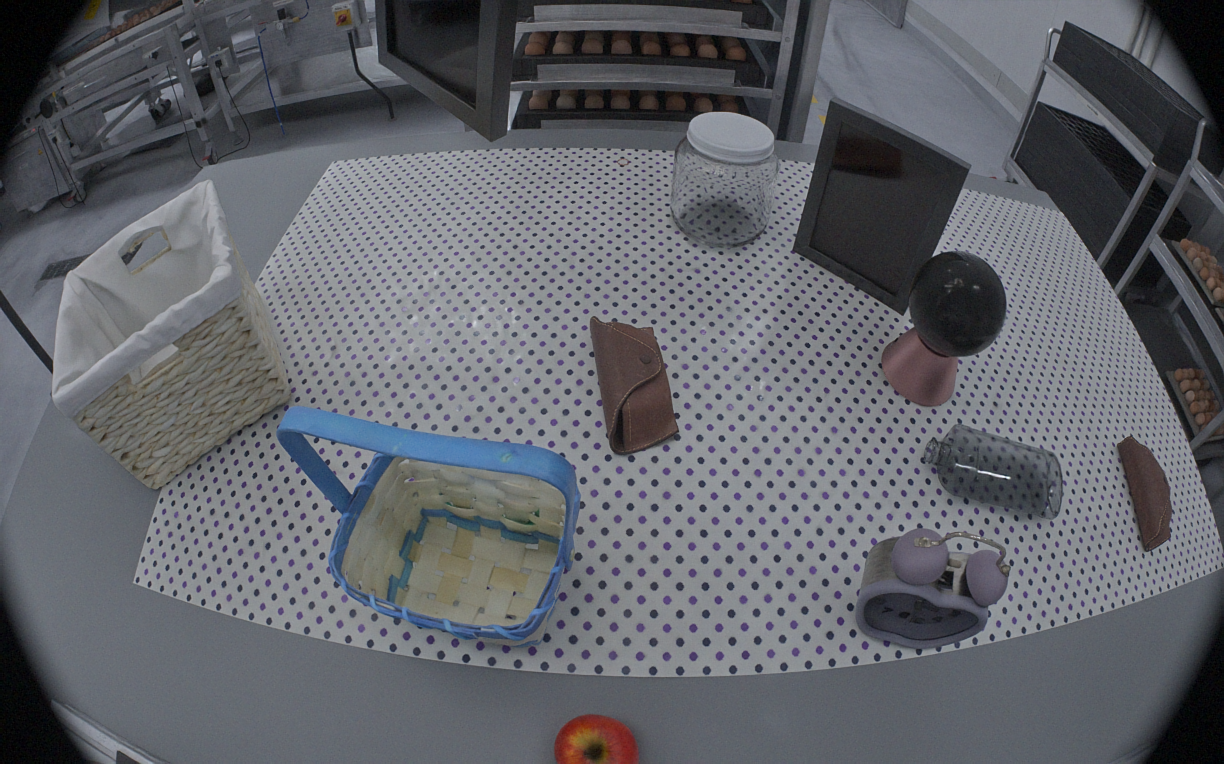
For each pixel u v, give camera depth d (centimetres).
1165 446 58.5
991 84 288.4
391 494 48.0
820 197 70.0
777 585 50.8
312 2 198.6
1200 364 139.2
